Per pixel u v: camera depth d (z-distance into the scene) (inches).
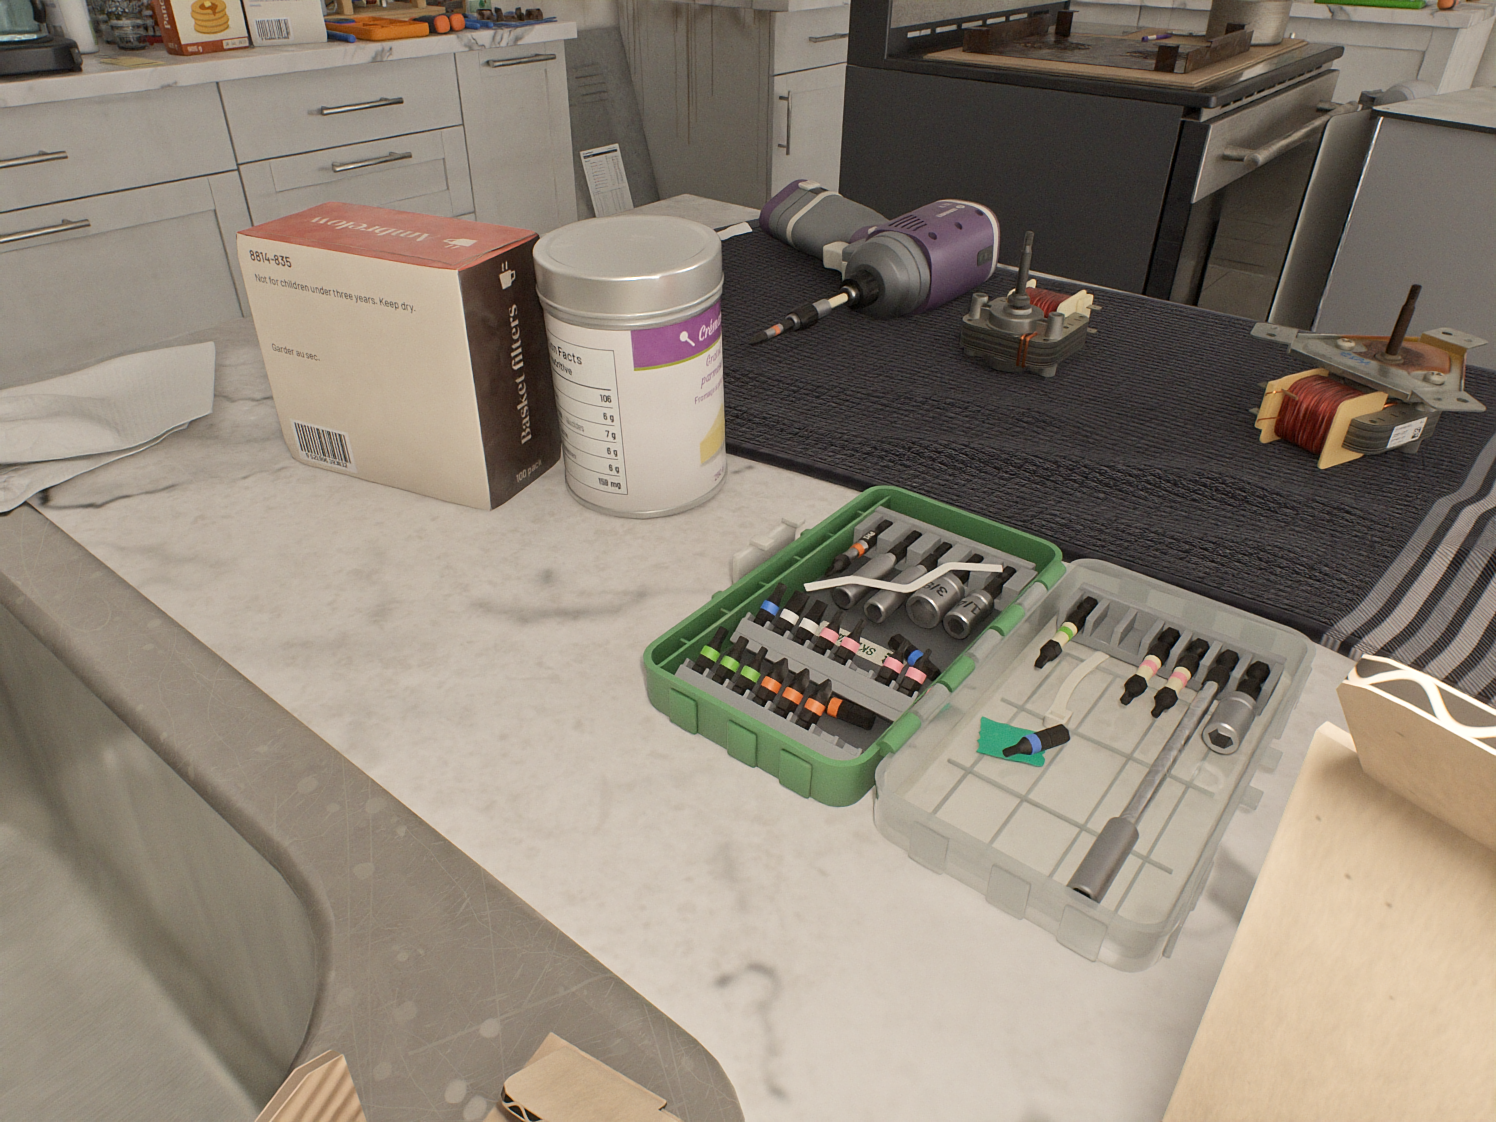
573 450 18.90
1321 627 16.12
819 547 17.02
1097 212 67.00
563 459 21.07
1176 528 18.44
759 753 13.46
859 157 76.47
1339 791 4.11
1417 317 68.07
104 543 18.27
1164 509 19.25
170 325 73.13
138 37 70.82
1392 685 3.00
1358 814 4.07
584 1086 9.45
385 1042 10.36
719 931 11.59
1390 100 70.57
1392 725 3.19
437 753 13.92
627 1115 9.23
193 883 15.75
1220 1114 5.39
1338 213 76.14
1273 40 75.65
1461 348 21.50
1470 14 99.36
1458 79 112.13
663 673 14.09
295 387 19.68
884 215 77.17
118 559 17.84
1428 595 16.97
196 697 14.71
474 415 18.09
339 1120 7.52
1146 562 17.63
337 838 12.56
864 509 18.37
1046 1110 9.92
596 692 15.00
